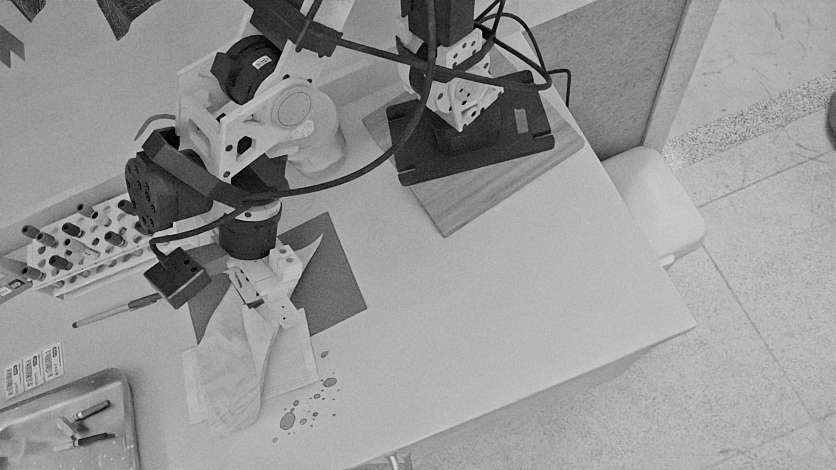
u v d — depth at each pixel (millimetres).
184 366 709
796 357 1333
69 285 773
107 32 607
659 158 1223
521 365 635
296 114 446
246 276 543
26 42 582
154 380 717
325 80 779
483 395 631
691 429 1319
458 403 632
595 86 1050
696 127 1621
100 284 787
